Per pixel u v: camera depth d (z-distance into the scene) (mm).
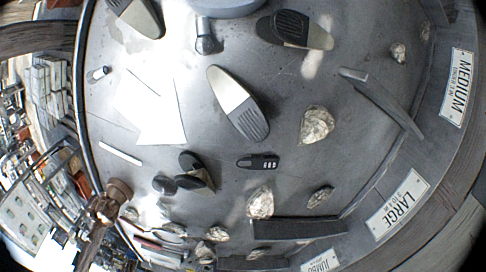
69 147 1082
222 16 136
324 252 342
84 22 113
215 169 237
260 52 168
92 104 182
